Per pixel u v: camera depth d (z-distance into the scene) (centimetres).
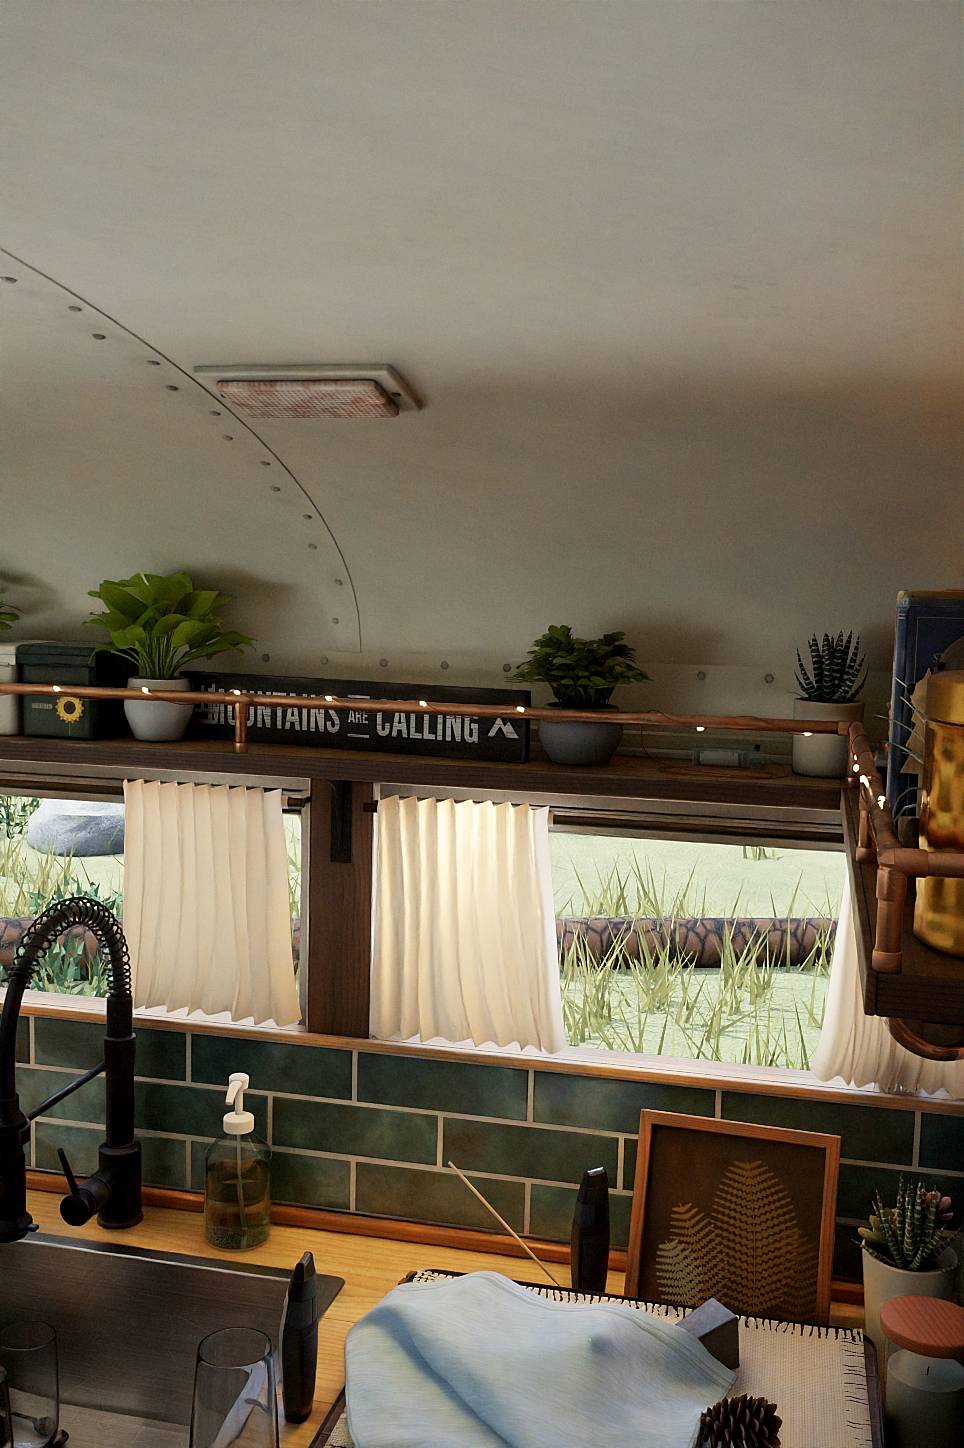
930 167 70.2
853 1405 128.7
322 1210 175.2
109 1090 171.3
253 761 152.4
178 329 106.7
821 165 70.6
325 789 169.7
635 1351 129.8
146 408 128.2
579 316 98.3
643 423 121.6
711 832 155.9
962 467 124.8
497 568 156.0
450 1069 168.4
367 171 74.1
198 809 167.1
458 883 160.9
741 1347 138.2
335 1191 173.5
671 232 81.6
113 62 61.2
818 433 120.5
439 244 85.7
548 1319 134.3
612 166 71.9
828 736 143.7
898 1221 141.2
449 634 163.8
